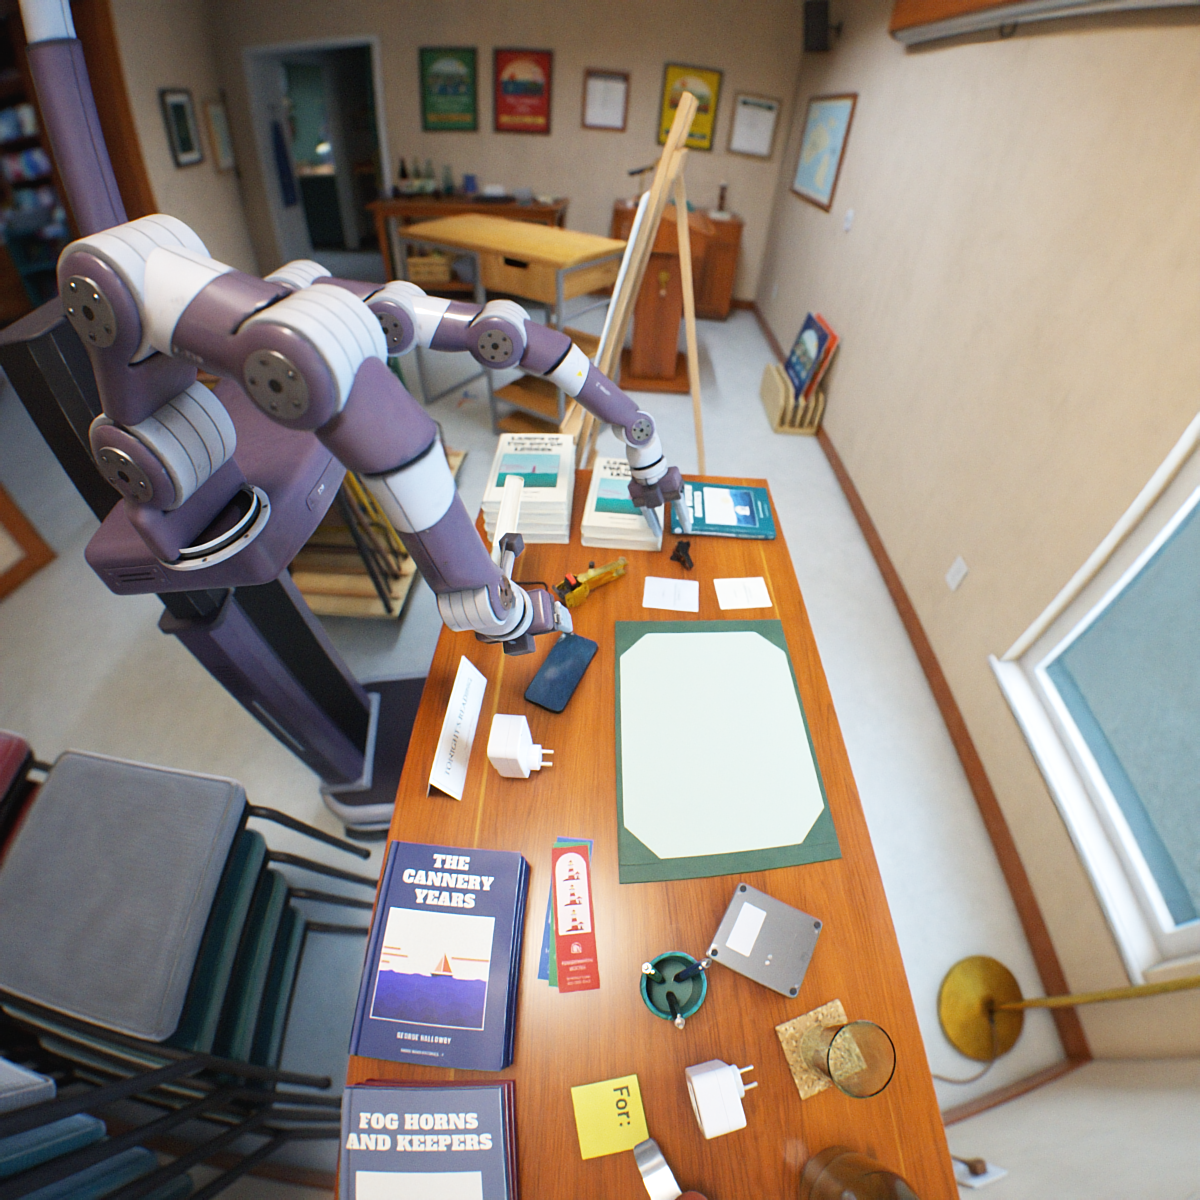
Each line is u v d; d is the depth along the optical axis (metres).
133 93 1.335
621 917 0.550
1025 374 1.356
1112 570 1.129
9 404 2.072
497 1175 0.283
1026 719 1.281
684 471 2.544
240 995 0.465
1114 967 0.838
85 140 0.268
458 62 2.961
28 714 0.985
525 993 0.464
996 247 1.447
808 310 3.198
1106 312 1.057
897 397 2.103
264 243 3.536
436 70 2.968
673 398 3.104
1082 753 1.165
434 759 0.596
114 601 1.378
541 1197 0.306
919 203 1.878
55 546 1.459
